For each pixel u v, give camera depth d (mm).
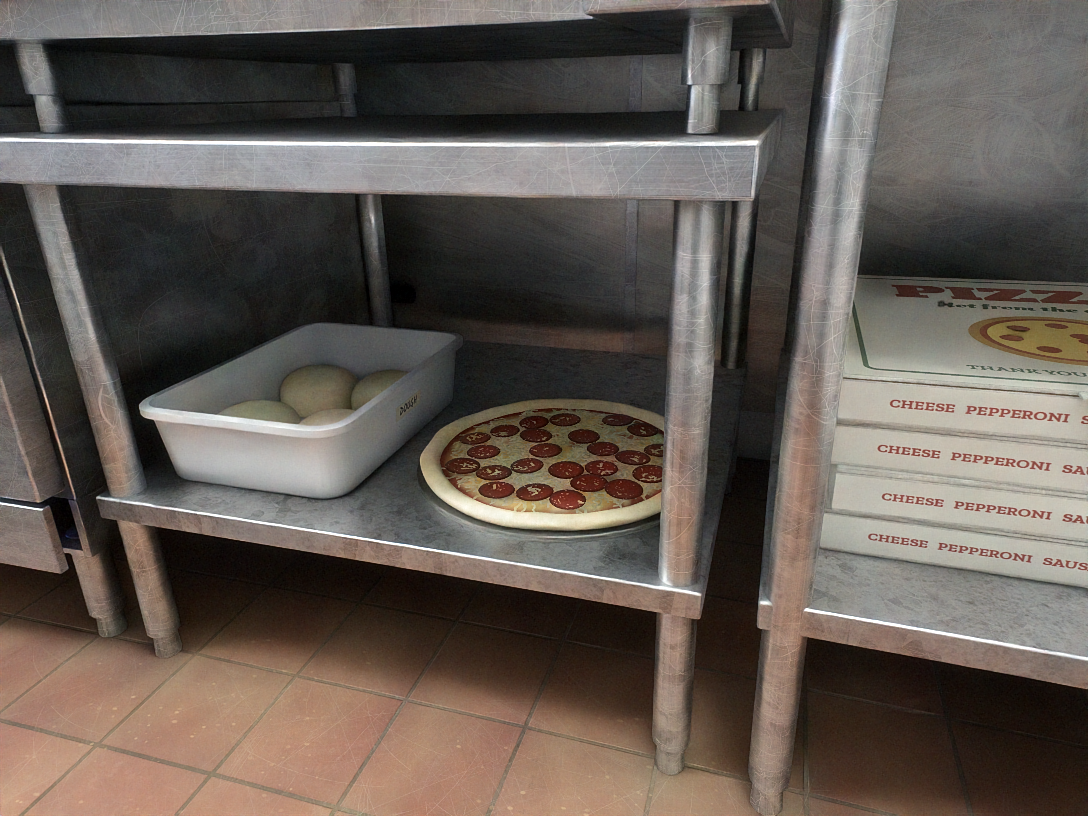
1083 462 652
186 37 670
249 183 641
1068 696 910
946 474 691
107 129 865
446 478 890
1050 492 668
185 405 969
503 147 565
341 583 1139
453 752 844
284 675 962
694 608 713
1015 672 630
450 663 974
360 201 1364
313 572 1167
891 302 901
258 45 781
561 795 791
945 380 663
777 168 1285
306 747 857
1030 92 1148
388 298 1437
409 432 1024
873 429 696
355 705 912
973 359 711
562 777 811
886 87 1198
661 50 1034
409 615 1065
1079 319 819
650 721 879
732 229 1195
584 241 1431
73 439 908
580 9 552
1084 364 692
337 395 1091
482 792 796
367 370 1210
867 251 1292
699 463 669
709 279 606
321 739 866
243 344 1172
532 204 1435
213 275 1098
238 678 960
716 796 787
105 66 905
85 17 675
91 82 889
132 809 792
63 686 958
